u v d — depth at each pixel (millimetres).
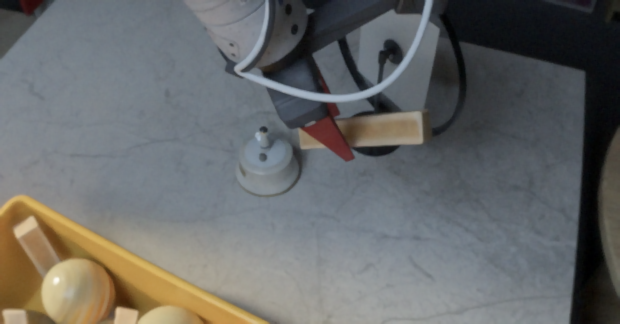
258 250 812
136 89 1005
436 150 922
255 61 452
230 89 1004
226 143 930
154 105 981
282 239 823
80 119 963
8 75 1032
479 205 857
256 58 449
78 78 1024
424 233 829
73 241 684
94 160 909
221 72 1030
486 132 945
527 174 892
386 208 855
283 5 438
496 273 788
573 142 932
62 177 888
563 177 888
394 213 850
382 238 824
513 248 812
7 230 677
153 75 1026
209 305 608
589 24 2470
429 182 884
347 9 480
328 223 839
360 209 854
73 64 1047
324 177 889
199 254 808
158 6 1148
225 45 451
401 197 867
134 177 889
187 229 833
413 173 894
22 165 902
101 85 1012
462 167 901
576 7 2532
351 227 835
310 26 491
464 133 943
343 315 753
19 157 913
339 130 569
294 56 489
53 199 863
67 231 669
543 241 818
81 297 636
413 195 869
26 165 902
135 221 840
